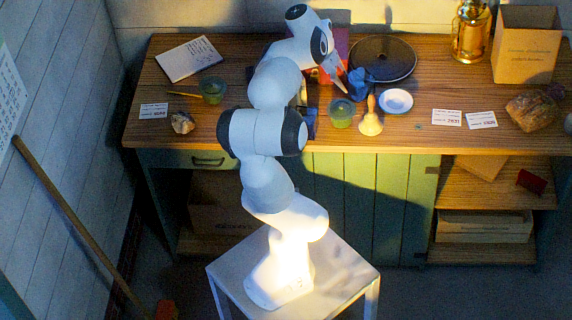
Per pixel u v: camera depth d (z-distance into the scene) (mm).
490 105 2531
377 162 2578
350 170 2630
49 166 2422
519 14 2500
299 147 1747
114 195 3069
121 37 3044
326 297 2210
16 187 2183
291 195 1893
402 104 2579
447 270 3118
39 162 2344
